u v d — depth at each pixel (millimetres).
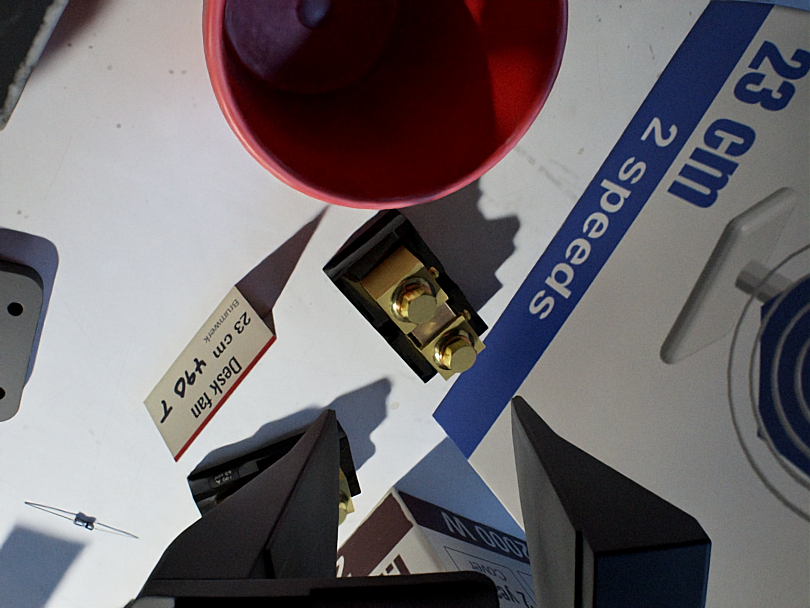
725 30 325
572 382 325
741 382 260
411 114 245
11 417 275
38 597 335
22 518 310
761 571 228
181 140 265
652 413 286
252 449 350
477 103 229
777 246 267
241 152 278
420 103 246
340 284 309
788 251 263
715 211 296
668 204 317
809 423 234
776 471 237
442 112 238
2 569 318
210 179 278
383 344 354
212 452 340
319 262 317
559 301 349
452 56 244
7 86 77
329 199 199
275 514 131
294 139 220
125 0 232
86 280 274
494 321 379
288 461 155
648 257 316
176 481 339
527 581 418
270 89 261
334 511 174
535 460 151
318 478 160
